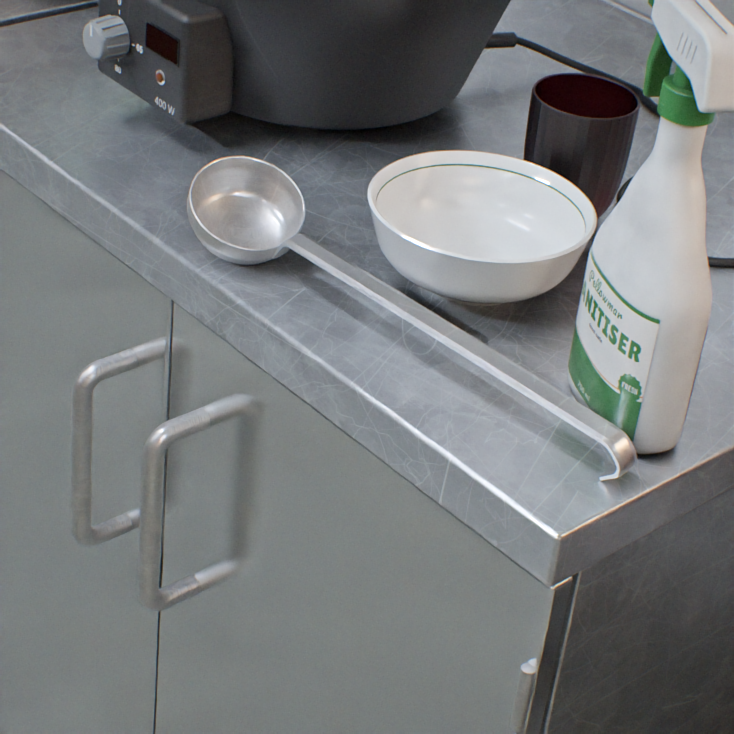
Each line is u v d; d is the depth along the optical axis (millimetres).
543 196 1249
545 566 1008
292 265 1219
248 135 1384
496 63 1553
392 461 1092
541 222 1250
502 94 1498
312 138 1390
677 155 993
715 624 1204
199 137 1372
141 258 1252
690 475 1064
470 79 1518
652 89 1024
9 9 1548
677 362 1026
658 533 1077
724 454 1082
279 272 1209
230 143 1369
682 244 1002
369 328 1159
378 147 1388
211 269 1204
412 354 1138
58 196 1318
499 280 1142
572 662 1083
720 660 1241
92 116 1385
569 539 999
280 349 1150
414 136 1412
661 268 1005
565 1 1698
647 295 1011
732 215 1349
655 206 1003
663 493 1051
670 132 989
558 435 1077
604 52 1599
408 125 1428
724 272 1272
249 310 1166
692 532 1109
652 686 1183
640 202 1012
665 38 985
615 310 1037
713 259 1274
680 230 1001
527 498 1019
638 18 1679
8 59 1459
